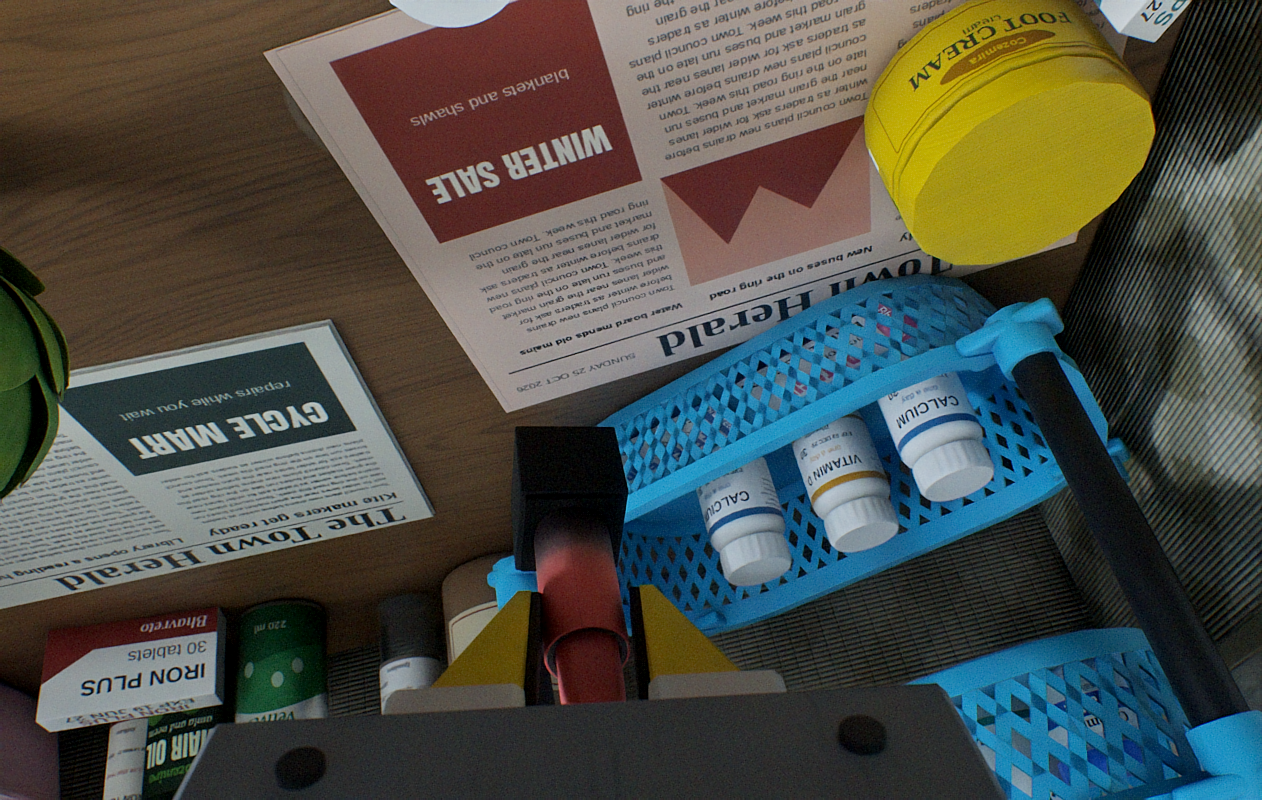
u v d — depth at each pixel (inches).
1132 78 13.13
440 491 21.90
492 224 15.32
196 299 15.41
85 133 12.57
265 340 16.36
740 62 13.73
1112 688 13.94
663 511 24.71
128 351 16.06
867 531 20.84
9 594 21.45
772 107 14.54
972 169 13.43
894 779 4.66
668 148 14.78
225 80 12.36
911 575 28.20
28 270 11.02
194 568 22.45
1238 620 19.89
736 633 27.84
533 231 15.64
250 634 24.12
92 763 27.85
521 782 4.68
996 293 20.01
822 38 13.69
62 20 11.29
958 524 22.86
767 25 13.31
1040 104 12.67
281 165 13.62
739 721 5.07
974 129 12.79
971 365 16.34
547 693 18.45
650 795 4.58
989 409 22.65
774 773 4.71
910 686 5.32
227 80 12.37
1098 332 22.82
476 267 16.05
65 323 15.25
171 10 11.46
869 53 14.08
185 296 15.31
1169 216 18.98
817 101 14.63
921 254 18.29
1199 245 18.26
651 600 7.31
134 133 12.72
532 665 6.64
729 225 16.50
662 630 6.82
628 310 17.83
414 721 5.11
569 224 15.68
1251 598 19.26
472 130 13.74
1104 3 13.07
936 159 13.16
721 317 18.61
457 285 16.32
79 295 14.83
